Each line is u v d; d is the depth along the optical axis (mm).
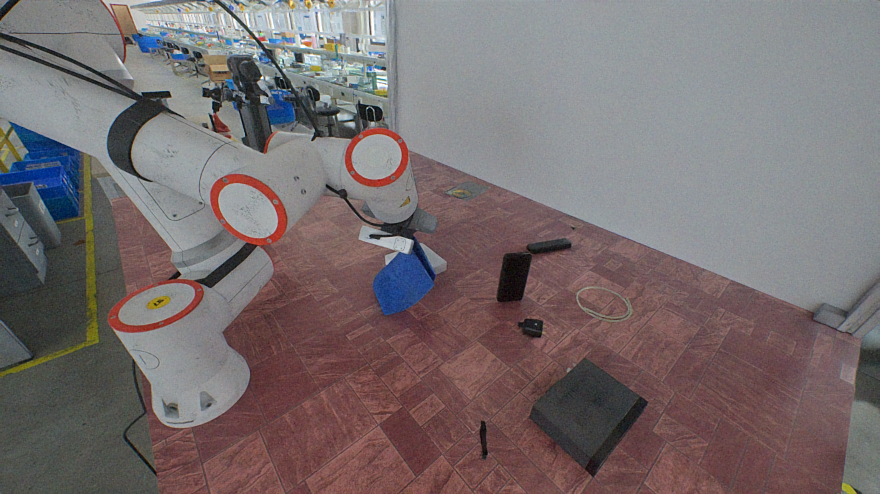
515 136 1346
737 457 556
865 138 710
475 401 623
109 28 485
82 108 326
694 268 1005
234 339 729
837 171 752
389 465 528
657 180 1019
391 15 1627
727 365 710
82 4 457
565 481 517
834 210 774
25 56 320
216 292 571
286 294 855
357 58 5231
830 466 550
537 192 1355
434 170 1644
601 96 1059
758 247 895
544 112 1219
